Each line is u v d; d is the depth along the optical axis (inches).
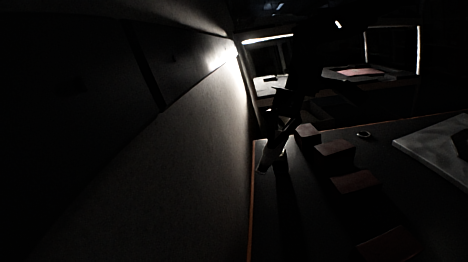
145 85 6.35
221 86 23.16
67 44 3.23
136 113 5.65
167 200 7.63
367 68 39.84
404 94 68.18
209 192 12.41
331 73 39.67
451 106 50.22
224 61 23.85
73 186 3.07
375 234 9.16
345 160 15.22
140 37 6.26
